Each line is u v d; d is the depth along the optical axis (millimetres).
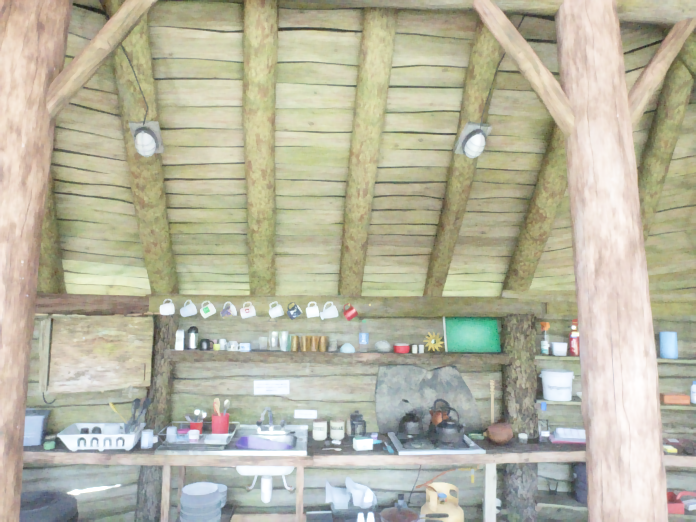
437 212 3221
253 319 3742
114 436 3038
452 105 2510
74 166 2654
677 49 1717
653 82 1685
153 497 3370
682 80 2166
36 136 1485
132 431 3161
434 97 2466
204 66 2266
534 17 2123
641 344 1490
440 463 3120
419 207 3171
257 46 2025
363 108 2337
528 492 3492
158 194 2744
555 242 3484
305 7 2053
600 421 1516
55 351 3139
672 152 2512
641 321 1500
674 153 2669
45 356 3100
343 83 2377
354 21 2114
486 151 2786
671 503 3345
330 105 2480
